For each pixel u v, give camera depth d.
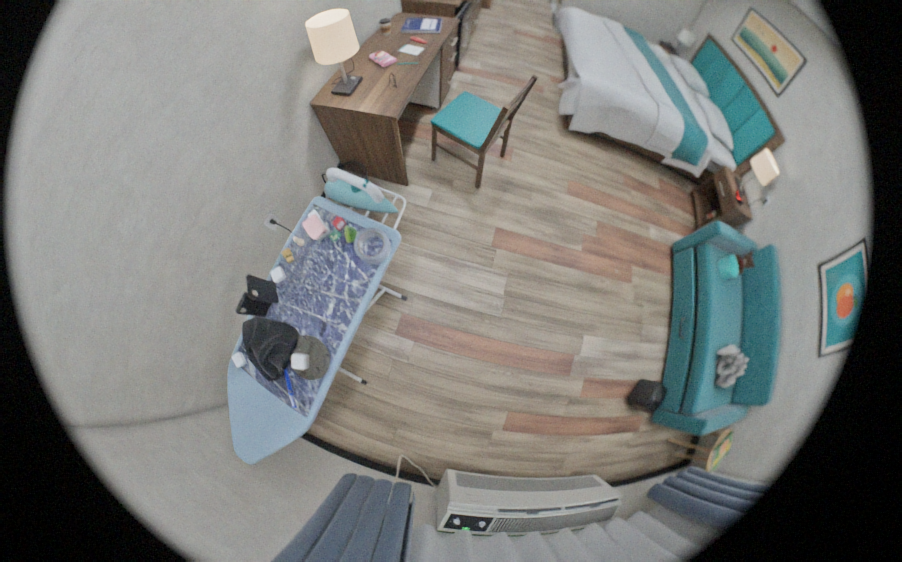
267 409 0.546
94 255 0.282
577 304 1.536
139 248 0.484
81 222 0.229
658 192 1.942
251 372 0.594
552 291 1.580
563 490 0.722
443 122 1.590
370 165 1.770
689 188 1.985
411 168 1.970
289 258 0.748
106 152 0.302
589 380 1.299
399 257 1.672
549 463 1.039
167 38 0.380
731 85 1.392
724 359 0.796
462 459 1.094
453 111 1.636
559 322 1.488
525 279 1.617
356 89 1.312
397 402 1.270
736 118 1.390
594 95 1.666
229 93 0.755
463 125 1.582
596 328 1.456
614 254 1.686
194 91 0.588
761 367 0.537
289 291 0.725
